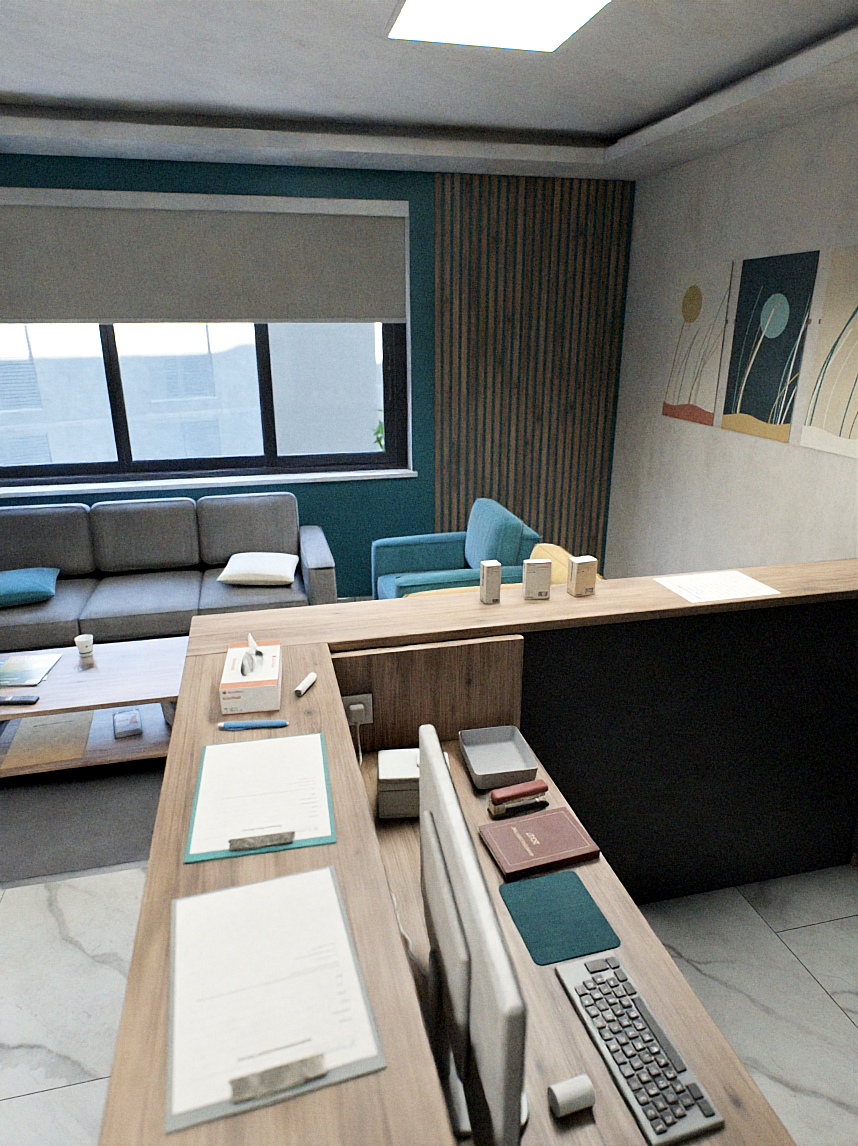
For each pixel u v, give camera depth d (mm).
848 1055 1883
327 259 4150
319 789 1231
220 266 4034
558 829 1573
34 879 2478
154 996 858
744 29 2493
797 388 3208
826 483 3089
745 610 2078
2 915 2335
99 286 3929
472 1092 896
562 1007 1190
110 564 4039
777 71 2607
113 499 4253
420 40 2512
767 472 3441
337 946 921
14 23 2427
